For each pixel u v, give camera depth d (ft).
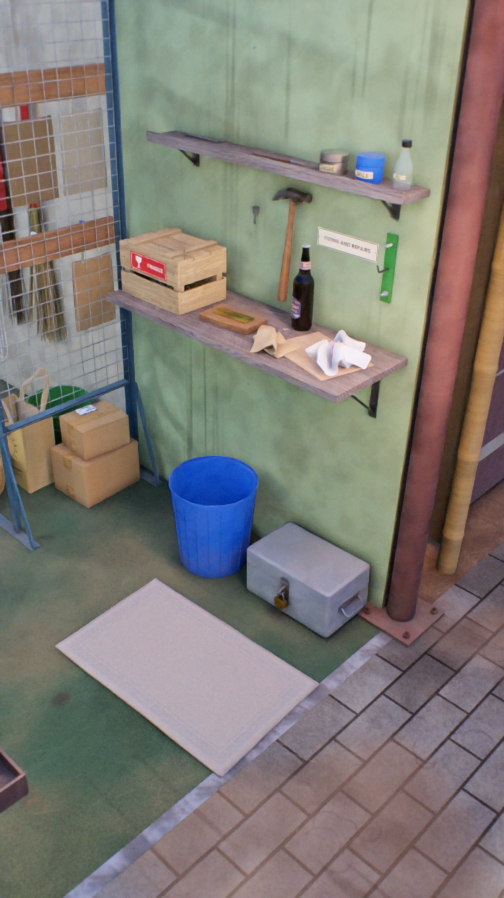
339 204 6.958
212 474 9.168
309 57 6.606
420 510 7.611
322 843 6.319
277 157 6.979
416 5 5.802
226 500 9.301
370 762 6.962
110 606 8.528
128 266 8.005
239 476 9.074
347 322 7.392
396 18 5.949
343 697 7.561
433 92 5.970
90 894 5.929
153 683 7.616
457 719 7.364
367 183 6.233
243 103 7.277
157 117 8.119
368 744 7.119
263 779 6.801
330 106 6.646
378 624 8.329
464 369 8.144
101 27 8.195
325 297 7.464
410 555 7.900
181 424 9.809
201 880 6.046
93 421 9.795
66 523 9.706
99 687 7.605
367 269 7.010
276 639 8.176
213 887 6.001
